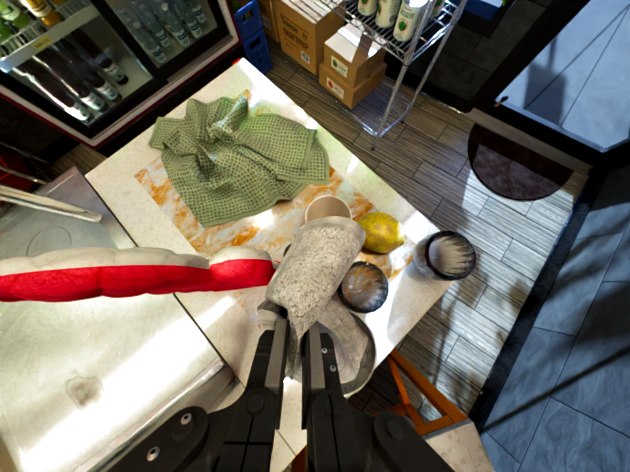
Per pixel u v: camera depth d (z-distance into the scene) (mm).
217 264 161
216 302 402
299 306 96
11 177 1232
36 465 356
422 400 1148
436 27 1226
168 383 375
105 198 458
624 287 897
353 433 59
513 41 1093
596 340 871
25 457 359
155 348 388
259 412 60
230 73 519
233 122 432
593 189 1313
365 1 870
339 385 77
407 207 430
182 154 439
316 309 99
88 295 142
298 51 1389
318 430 58
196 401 271
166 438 53
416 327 1228
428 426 508
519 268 1279
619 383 749
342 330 314
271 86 507
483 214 1359
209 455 55
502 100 1288
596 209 1219
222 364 375
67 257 113
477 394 1145
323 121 1551
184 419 56
